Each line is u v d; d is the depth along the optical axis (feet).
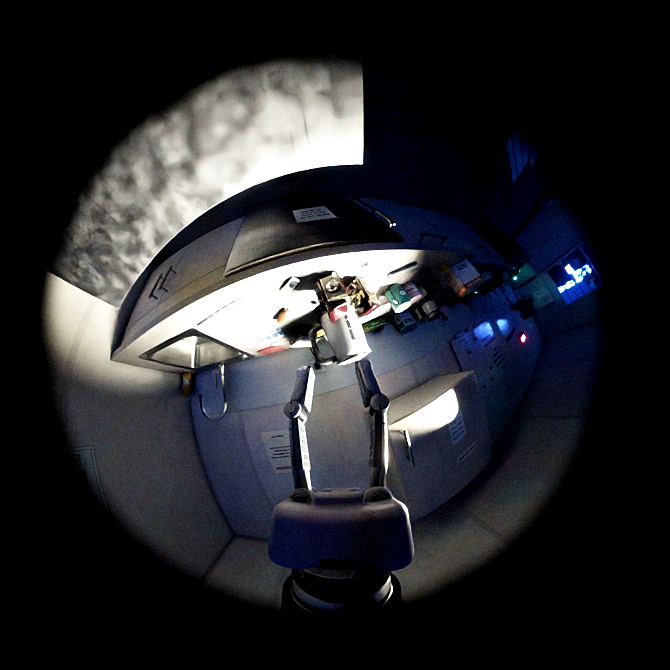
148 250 0.259
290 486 1.620
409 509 0.740
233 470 1.666
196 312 0.909
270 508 1.340
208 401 2.217
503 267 1.590
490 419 1.732
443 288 1.564
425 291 1.594
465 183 1.369
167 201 0.168
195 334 1.164
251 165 0.221
